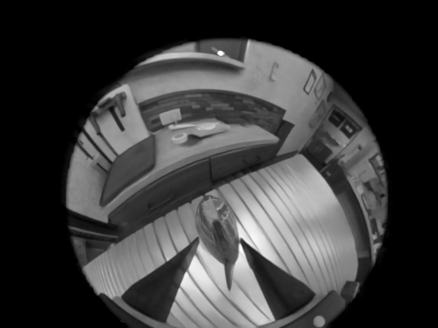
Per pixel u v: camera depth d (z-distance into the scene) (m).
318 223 0.222
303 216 0.228
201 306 0.101
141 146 0.225
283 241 0.189
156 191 0.225
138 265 0.115
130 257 0.117
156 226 0.172
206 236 0.121
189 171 0.254
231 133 0.307
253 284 0.137
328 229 0.214
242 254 0.170
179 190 0.297
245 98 0.358
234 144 0.270
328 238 0.195
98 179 0.392
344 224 0.237
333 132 1.205
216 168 0.323
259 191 0.250
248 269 0.164
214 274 0.144
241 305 0.109
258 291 0.128
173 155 0.213
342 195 0.490
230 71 0.158
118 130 0.117
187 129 0.309
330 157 1.871
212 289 0.127
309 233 0.202
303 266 0.154
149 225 0.169
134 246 0.134
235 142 0.270
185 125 0.304
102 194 0.108
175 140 0.228
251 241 0.196
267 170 0.298
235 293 0.125
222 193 0.233
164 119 0.269
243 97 0.347
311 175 0.354
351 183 0.297
